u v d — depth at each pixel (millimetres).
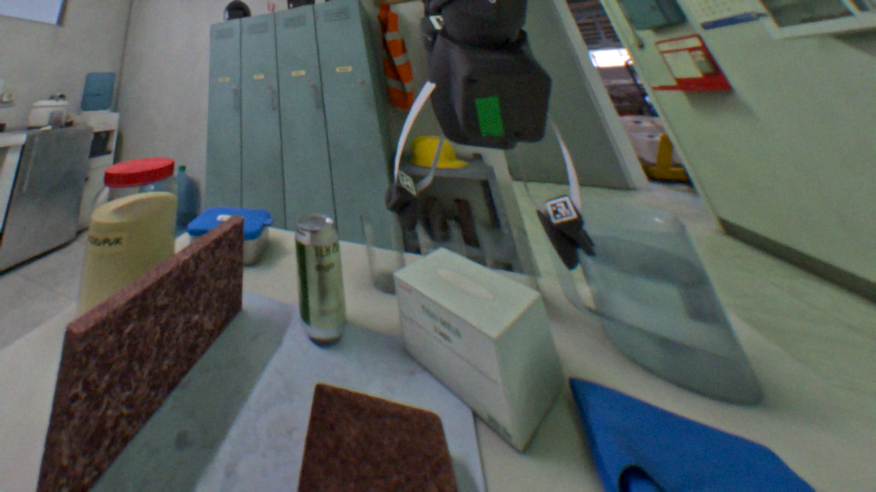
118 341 256
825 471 214
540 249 1705
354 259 513
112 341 252
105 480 228
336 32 1705
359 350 330
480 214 1470
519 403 247
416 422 237
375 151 1422
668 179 2744
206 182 1817
